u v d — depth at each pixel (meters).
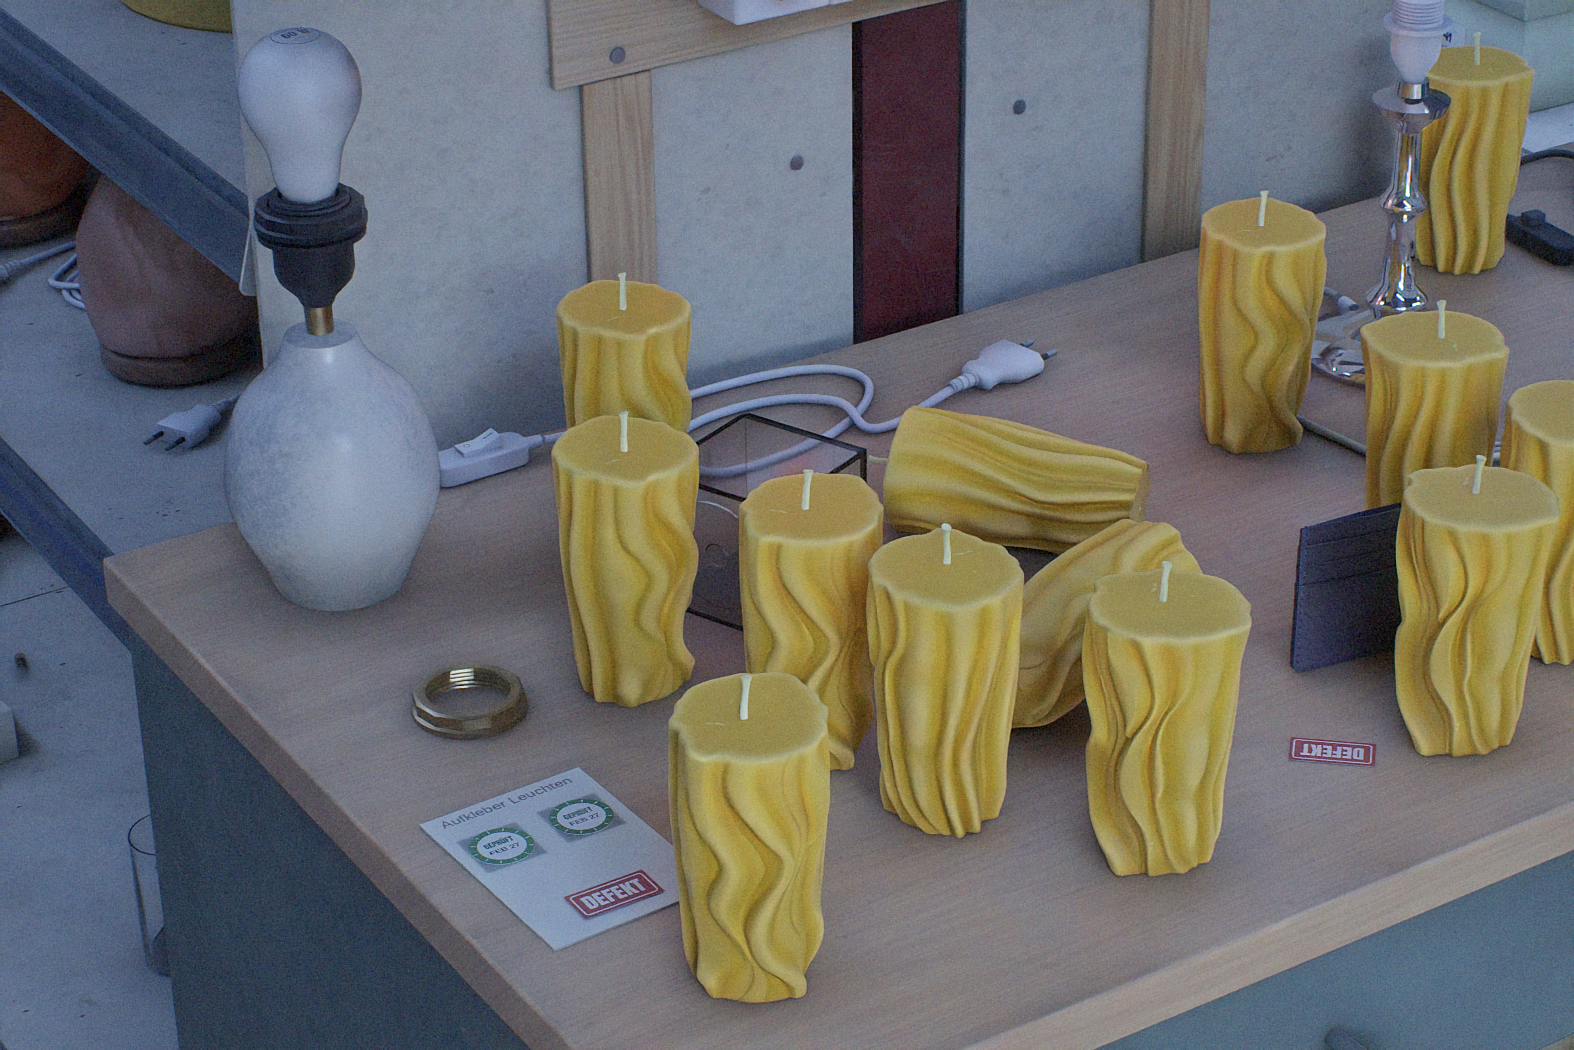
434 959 1.550
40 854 2.650
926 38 2.009
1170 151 2.143
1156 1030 1.494
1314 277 1.834
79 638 2.948
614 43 1.887
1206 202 2.185
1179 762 1.474
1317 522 1.804
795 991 1.431
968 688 1.498
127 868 2.631
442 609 1.735
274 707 1.652
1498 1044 1.638
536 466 1.875
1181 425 1.908
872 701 1.588
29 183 2.664
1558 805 1.559
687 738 1.378
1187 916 1.485
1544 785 1.574
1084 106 2.097
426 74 1.836
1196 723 1.466
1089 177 2.122
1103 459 1.743
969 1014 1.425
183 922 1.872
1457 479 1.569
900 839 1.542
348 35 1.801
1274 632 1.702
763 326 2.030
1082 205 2.129
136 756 2.776
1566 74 3.995
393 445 1.692
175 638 1.718
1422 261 2.097
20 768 2.762
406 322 1.892
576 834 1.547
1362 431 1.898
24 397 2.445
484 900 1.504
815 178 2.007
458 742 1.621
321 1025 1.714
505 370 1.941
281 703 1.655
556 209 1.916
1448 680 1.570
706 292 1.997
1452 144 2.043
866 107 2.006
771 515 1.547
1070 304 2.054
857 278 2.061
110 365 2.464
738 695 1.408
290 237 1.645
